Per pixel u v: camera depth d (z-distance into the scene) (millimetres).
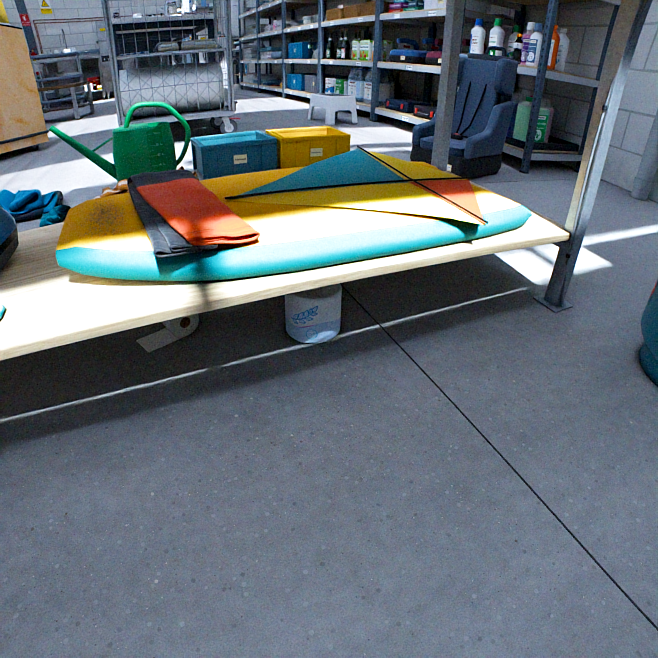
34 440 635
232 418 707
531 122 2080
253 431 685
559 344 896
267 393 759
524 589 463
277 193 876
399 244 748
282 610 450
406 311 991
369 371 814
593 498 568
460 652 405
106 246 635
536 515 552
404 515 563
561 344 896
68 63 6713
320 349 867
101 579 460
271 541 527
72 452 623
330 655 407
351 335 909
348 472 623
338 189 908
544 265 1231
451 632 425
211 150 1780
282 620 440
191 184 867
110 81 7128
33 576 449
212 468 620
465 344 890
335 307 855
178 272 643
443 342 895
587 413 719
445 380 796
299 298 829
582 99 2291
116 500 560
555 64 2110
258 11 5471
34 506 533
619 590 448
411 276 1134
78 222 703
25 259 758
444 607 452
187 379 782
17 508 526
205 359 832
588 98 2251
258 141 1849
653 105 1910
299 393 761
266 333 908
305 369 816
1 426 652
